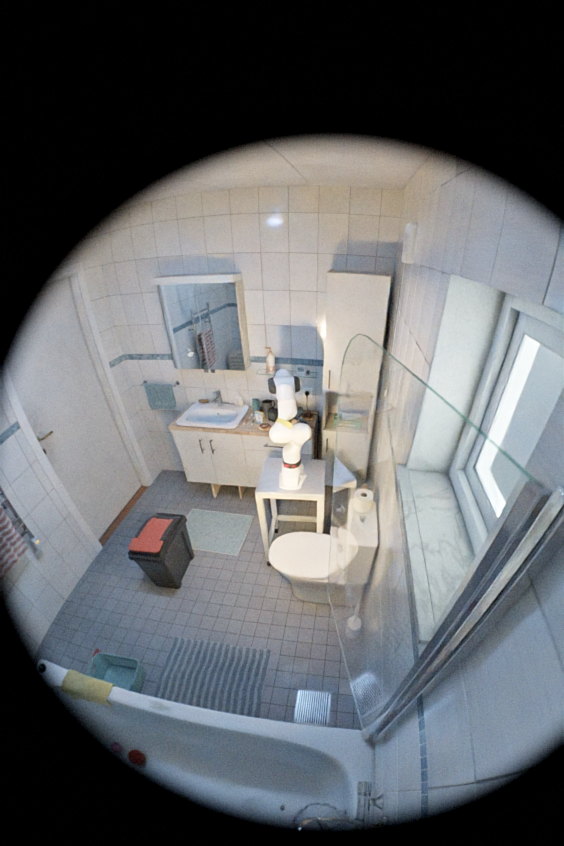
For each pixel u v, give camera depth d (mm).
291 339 2365
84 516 2357
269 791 1240
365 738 1106
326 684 1798
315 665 1885
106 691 1188
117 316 2309
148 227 1875
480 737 376
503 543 312
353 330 1983
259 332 2347
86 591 2155
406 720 756
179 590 2240
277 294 2159
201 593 2234
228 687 1745
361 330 1978
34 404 1782
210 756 1340
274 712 1659
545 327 605
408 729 724
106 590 2181
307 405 2719
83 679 1204
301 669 1861
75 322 2015
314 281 2085
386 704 783
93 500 2451
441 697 547
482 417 909
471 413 940
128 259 2020
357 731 1169
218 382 2646
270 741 1187
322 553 2014
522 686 312
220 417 2699
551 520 277
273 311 2239
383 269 1998
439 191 814
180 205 1785
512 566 338
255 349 2436
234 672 1817
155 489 3105
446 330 811
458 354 849
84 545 2274
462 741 426
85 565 2288
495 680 372
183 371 2600
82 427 2259
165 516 2209
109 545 2516
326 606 2208
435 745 530
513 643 347
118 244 1942
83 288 1923
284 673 1837
